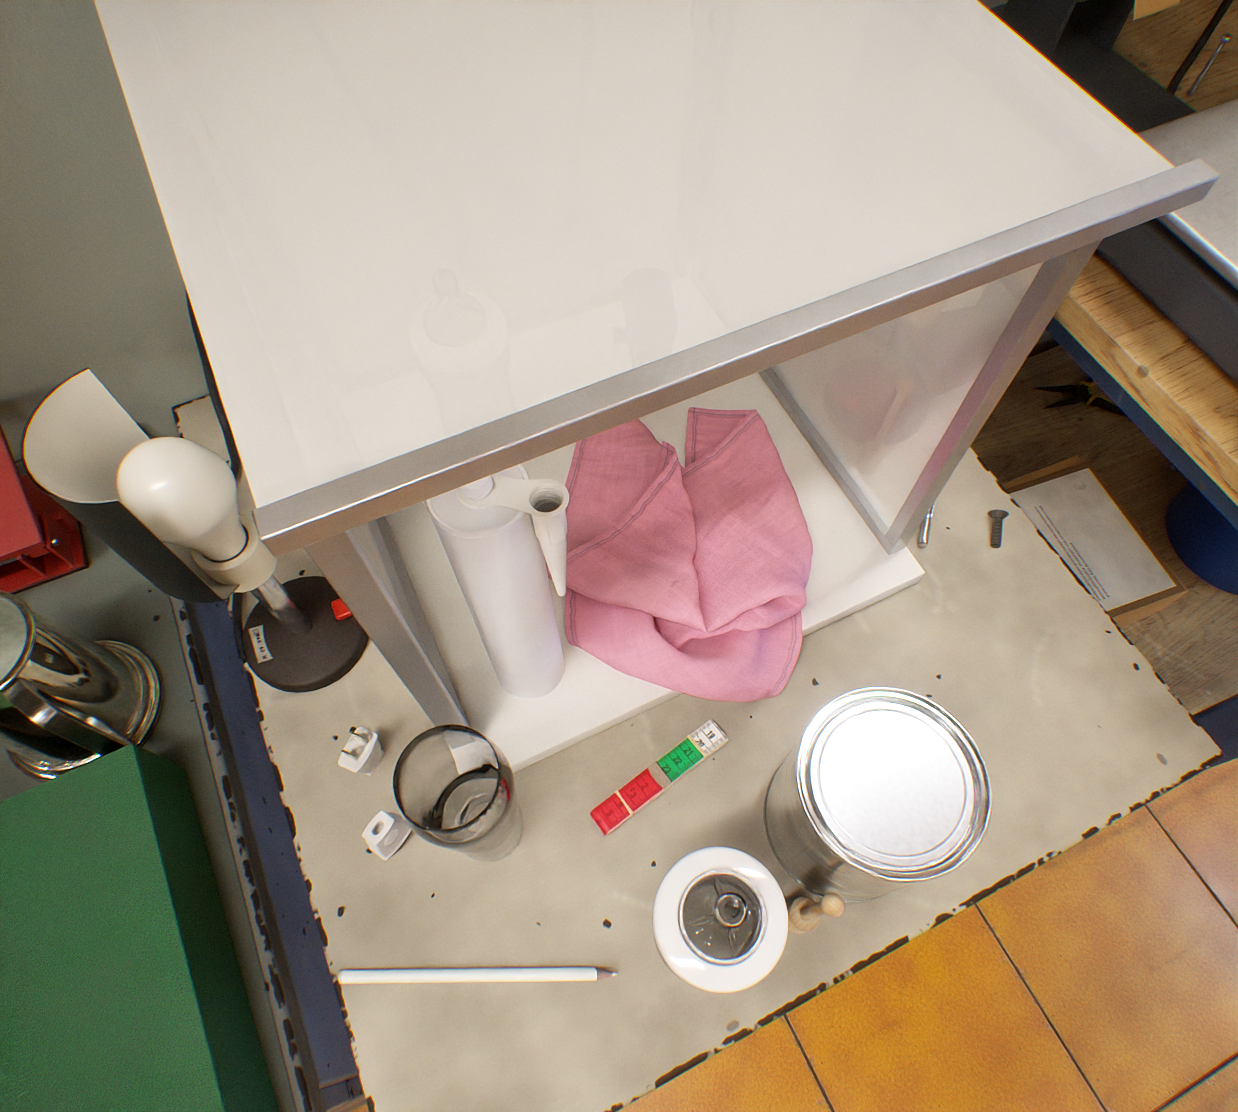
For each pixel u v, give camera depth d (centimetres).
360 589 33.7
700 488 64.9
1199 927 121.8
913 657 61.8
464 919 53.1
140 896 47.1
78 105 51.1
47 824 48.9
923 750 46.3
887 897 53.9
